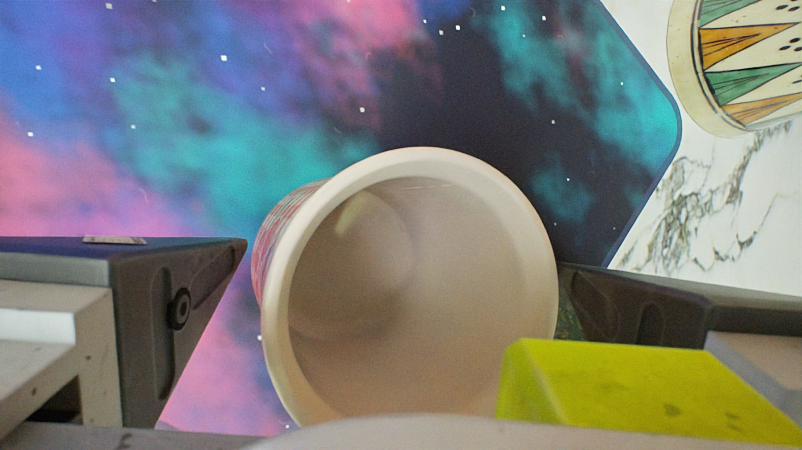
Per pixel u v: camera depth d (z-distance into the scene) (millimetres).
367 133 203
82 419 60
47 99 159
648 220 274
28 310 56
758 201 312
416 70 211
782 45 230
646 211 273
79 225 165
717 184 295
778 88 242
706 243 294
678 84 272
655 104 268
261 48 185
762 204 313
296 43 190
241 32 182
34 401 51
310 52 192
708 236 294
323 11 194
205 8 177
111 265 64
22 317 56
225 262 110
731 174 300
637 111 263
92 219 166
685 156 283
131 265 68
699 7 258
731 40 245
